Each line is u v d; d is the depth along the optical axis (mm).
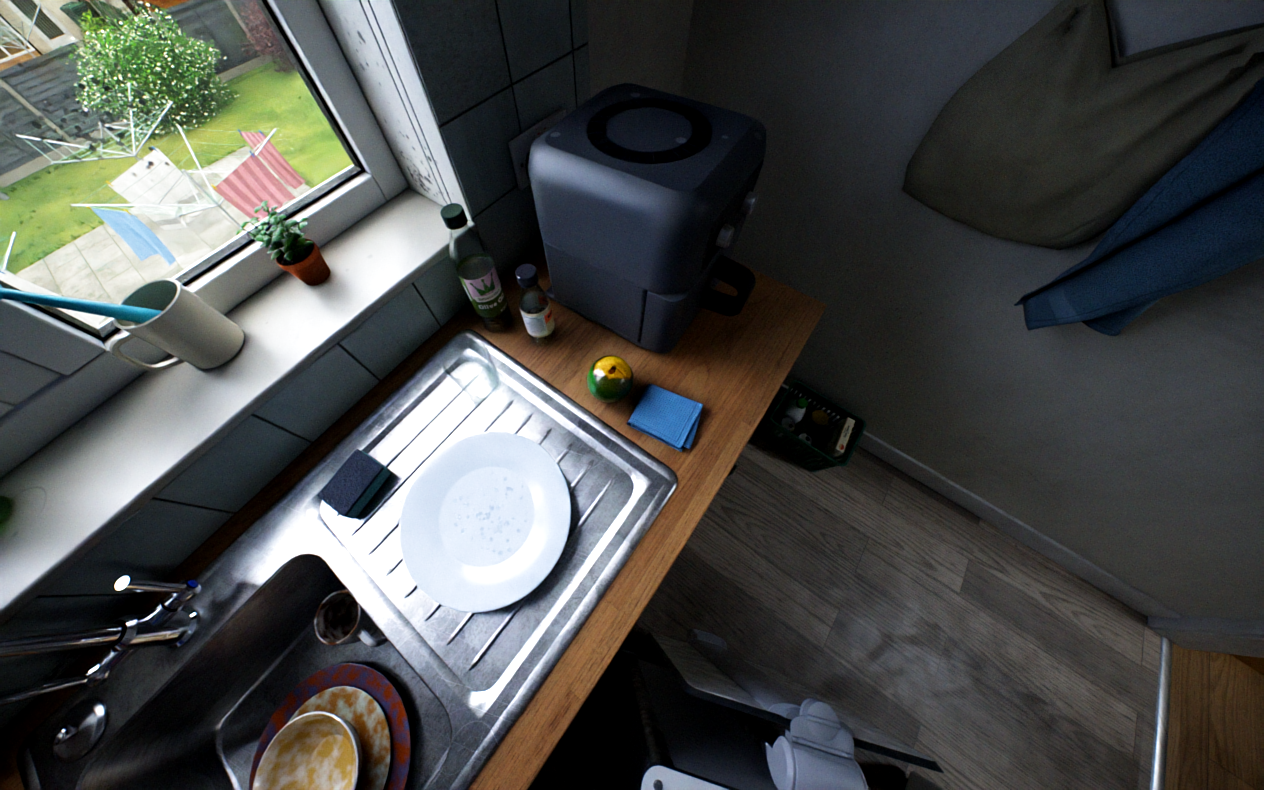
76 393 461
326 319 544
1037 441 1000
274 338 531
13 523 412
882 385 1217
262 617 531
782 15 710
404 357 677
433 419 625
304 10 445
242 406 478
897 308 999
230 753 543
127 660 427
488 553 515
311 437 600
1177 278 526
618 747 817
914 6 594
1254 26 410
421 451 601
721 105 910
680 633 1212
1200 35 446
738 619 1223
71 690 450
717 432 591
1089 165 551
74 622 439
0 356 394
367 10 411
